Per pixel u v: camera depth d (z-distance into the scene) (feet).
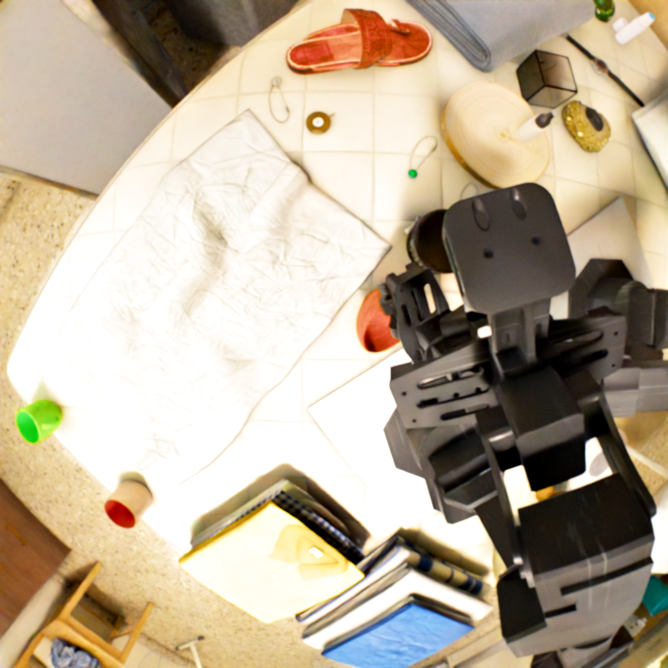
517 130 1.523
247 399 1.746
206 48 2.968
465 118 1.530
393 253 1.713
